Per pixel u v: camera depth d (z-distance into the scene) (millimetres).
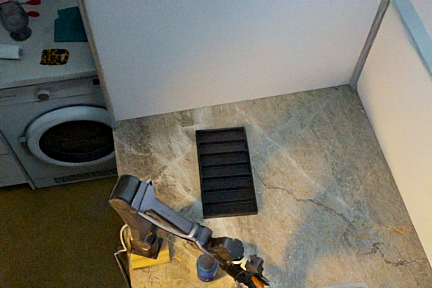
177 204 1875
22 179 2534
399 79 1763
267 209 1865
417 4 1581
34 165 2476
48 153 2353
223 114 2071
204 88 1984
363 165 1955
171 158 1970
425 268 1758
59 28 1984
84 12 1533
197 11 1638
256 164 1957
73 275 2460
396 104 1813
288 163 1959
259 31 1771
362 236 1815
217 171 1941
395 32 1739
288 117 2063
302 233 1820
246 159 1966
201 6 1623
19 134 2243
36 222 2594
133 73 1832
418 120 1684
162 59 1798
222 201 1859
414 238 1811
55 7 2062
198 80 1936
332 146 1997
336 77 2090
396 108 1817
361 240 1807
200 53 1809
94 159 2456
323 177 1930
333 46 1918
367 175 1934
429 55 1097
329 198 1887
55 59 1924
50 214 2615
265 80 2016
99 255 2509
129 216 1527
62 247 2529
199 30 1711
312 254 1782
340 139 2012
